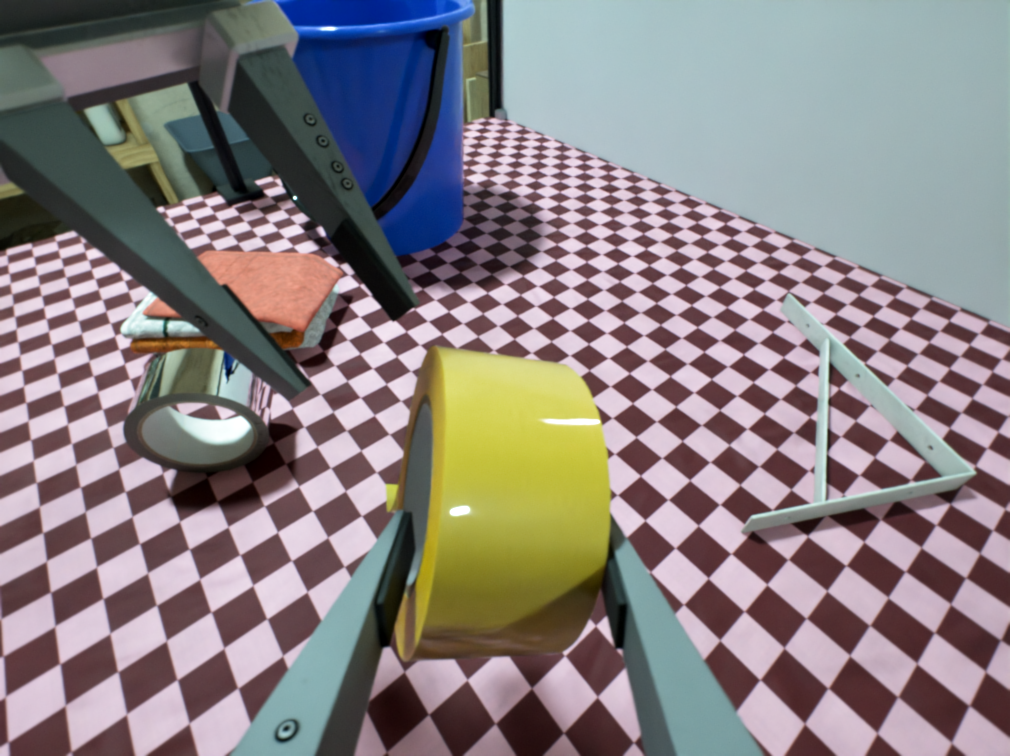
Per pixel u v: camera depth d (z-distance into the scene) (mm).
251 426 395
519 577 107
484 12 2152
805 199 656
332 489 410
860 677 310
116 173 106
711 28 651
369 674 100
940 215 552
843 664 315
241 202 785
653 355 523
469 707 301
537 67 920
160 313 496
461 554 103
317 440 447
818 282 615
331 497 405
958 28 477
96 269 652
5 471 426
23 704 304
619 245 682
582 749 286
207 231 721
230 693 307
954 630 329
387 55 493
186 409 475
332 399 483
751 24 613
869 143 573
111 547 376
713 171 740
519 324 562
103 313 584
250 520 391
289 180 145
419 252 674
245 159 2096
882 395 457
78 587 355
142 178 2332
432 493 115
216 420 448
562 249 676
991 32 461
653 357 521
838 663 316
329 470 424
